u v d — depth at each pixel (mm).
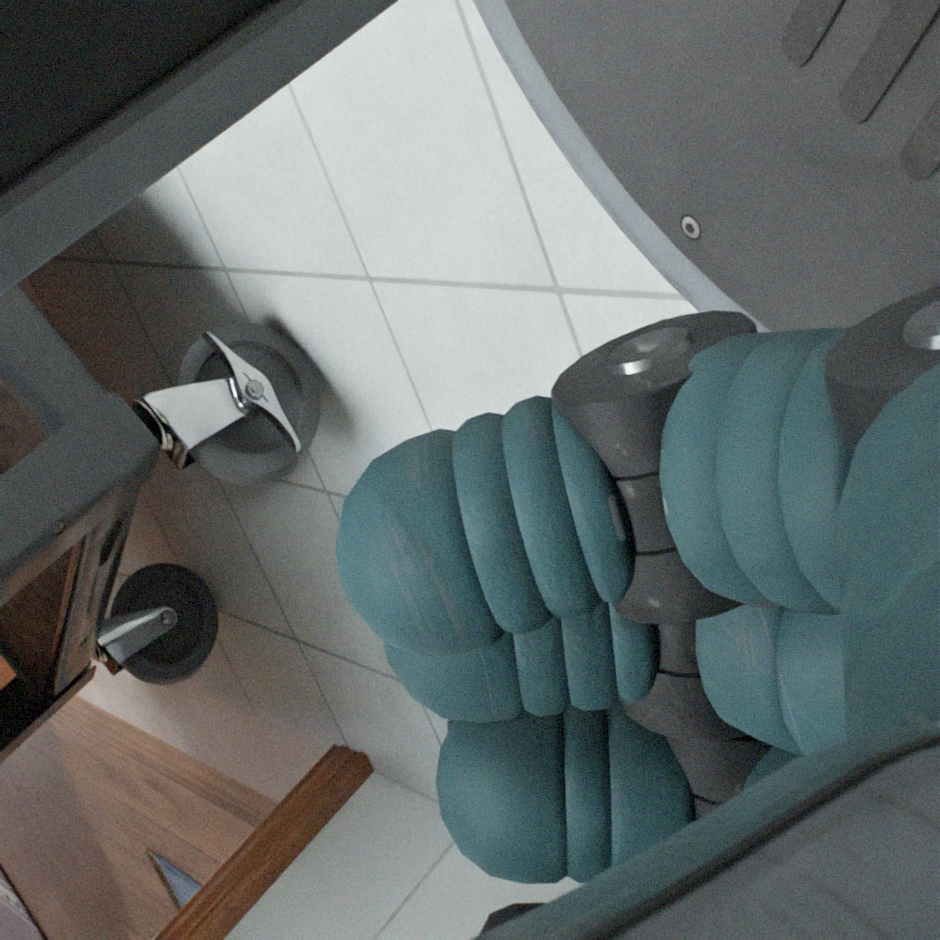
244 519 1494
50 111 257
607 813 115
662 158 486
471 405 1081
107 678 2156
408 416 1154
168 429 1149
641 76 473
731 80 449
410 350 1101
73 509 1094
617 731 116
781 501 77
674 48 458
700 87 458
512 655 104
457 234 982
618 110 488
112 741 2323
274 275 1186
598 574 87
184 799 2209
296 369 1207
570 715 117
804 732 97
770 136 449
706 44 448
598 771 115
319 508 1357
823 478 74
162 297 1353
